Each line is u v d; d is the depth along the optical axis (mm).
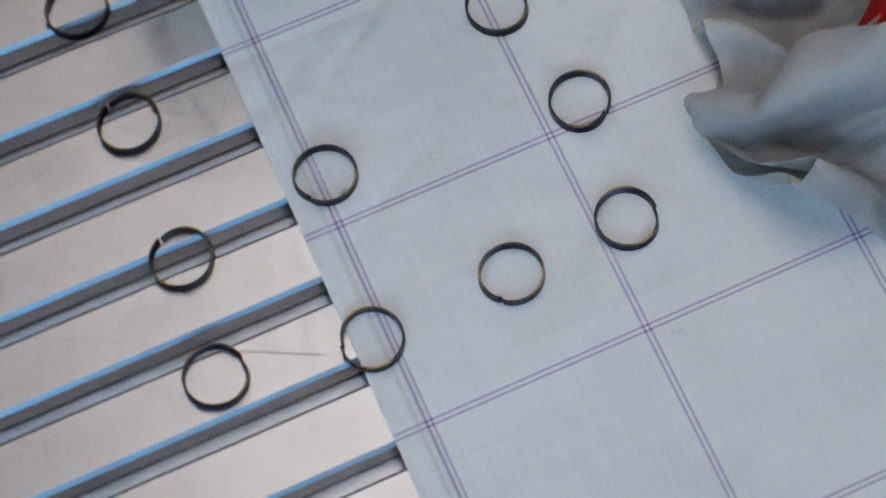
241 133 804
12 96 807
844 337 767
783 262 778
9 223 789
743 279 776
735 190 789
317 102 804
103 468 753
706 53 810
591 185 790
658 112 801
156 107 800
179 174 808
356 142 798
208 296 776
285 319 786
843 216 784
